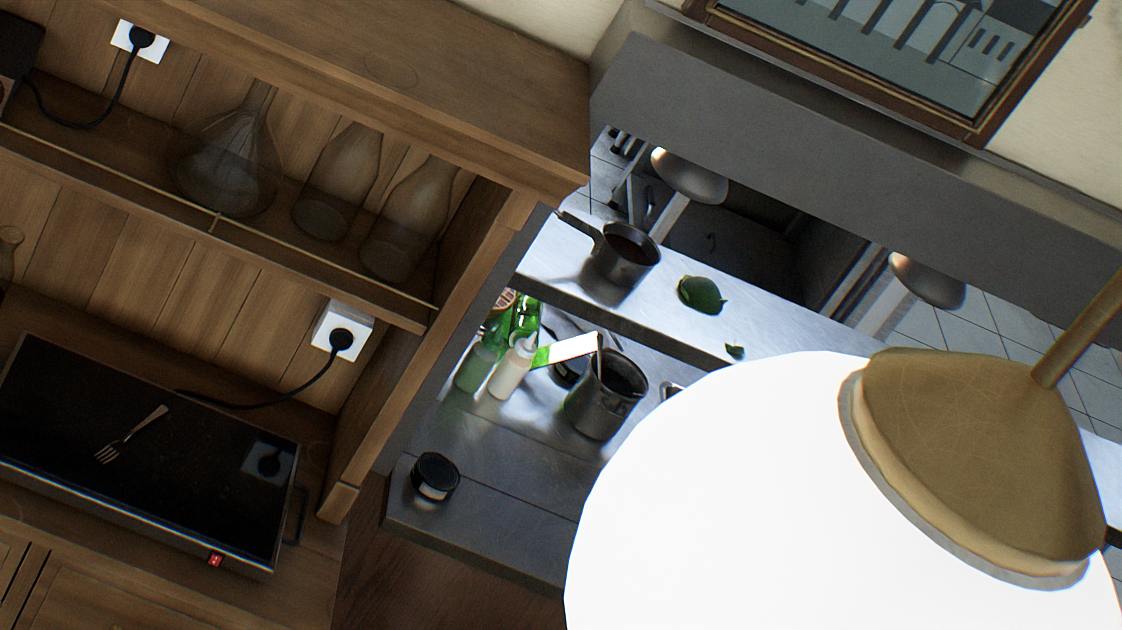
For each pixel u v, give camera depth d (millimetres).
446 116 2080
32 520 2282
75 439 2378
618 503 764
